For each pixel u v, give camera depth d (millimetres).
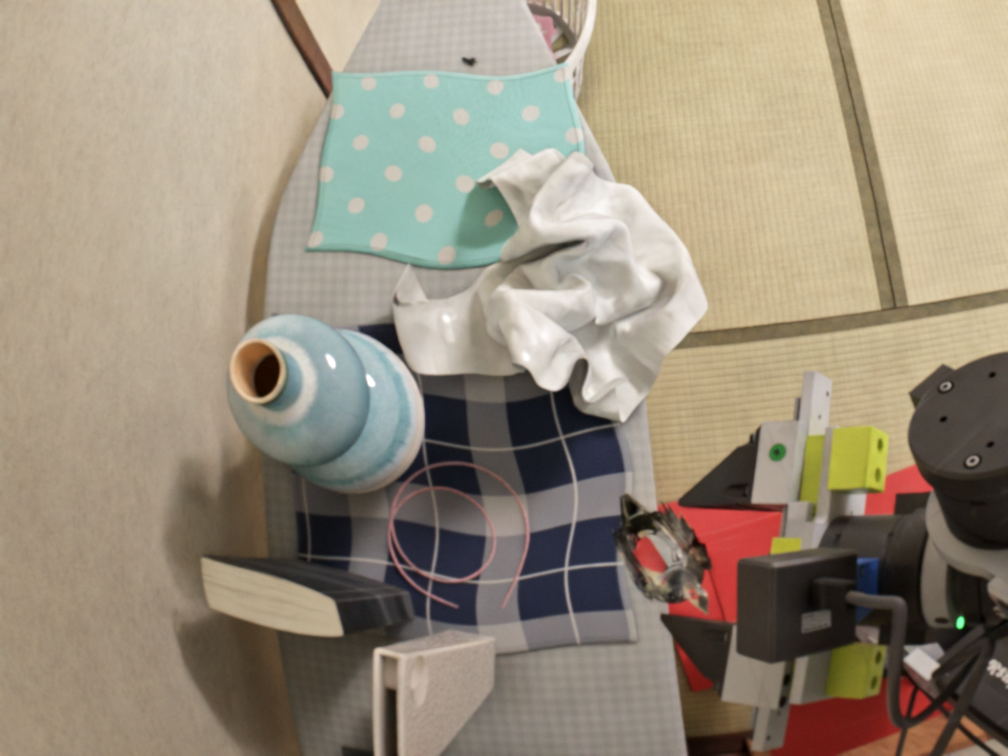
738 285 1529
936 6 1885
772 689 279
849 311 1508
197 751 324
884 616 279
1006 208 1625
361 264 702
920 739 887
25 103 373
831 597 237
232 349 653
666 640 547
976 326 1493
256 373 514
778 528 636
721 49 1797
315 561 554
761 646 234
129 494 411
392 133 771
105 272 455
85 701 229
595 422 642
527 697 509
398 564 561
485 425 635
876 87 1763
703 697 1114
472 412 640
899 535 293
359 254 707
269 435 449
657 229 716
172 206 578
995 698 354
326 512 580
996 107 1750
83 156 444
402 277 653
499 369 656
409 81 800
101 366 424
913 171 1663
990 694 359
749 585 250
